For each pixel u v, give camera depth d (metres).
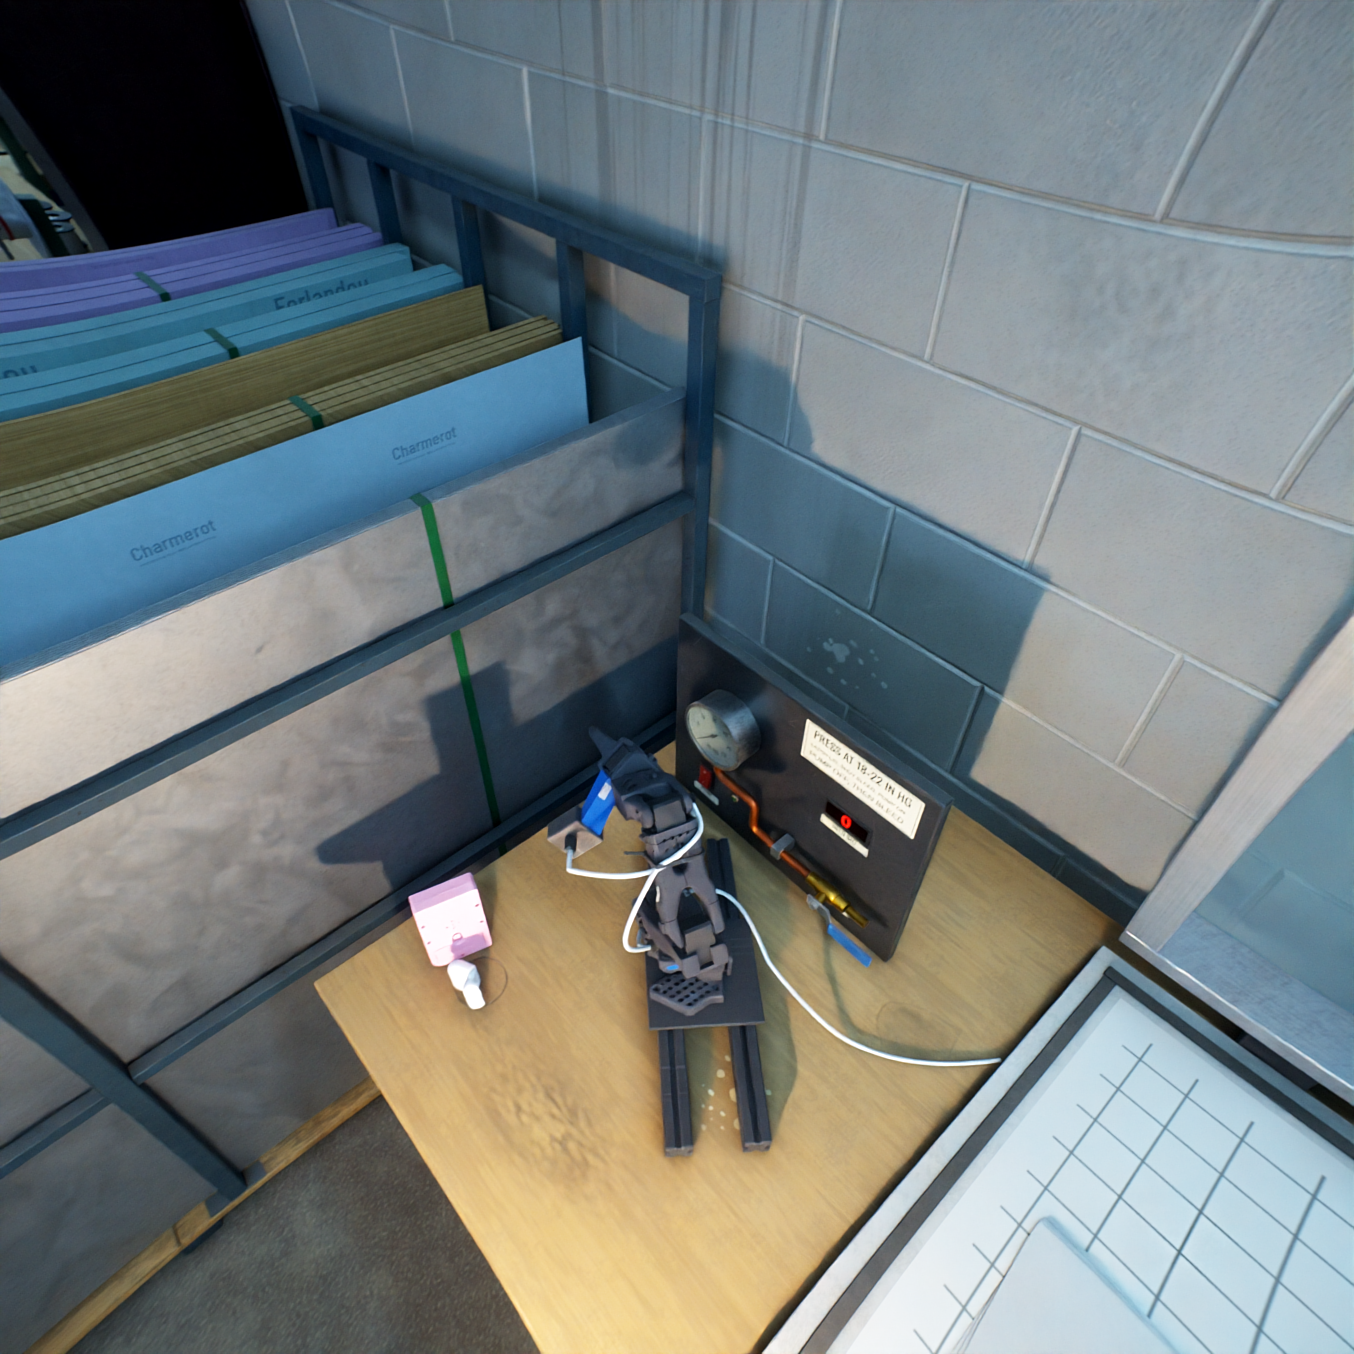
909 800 0.920
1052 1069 1.003
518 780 1.600
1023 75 0.850
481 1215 0.917
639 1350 0.839
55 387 1.372
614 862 1.224
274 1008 1.485
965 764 1.352
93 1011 1.222
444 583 1.224
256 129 2.139
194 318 1.570
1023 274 0.931
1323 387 0.789
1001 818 1.349
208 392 1.436
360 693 1.233
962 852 1.235
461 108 1.537
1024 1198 0.910
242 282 1.719
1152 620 1.007
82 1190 1.416
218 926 1.293
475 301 1.670
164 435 1.424
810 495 1.331
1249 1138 0.959
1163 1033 1.032
